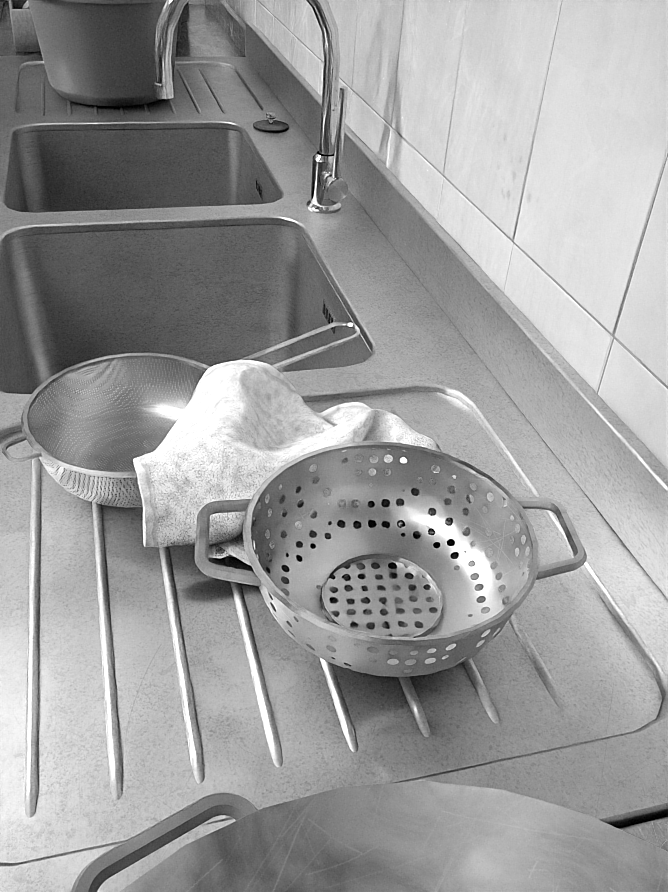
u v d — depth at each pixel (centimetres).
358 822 28.3
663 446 67.3
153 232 121.8
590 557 69.3
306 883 26.3
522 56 81.9
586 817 29.1
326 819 28.3
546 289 82.3
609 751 54.6
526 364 83.9
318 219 124.8
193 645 60.6
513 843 27.9
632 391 70.5
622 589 66.6
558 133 77.2
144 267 124.5
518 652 61.8
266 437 73.1
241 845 27.5
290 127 161.4
